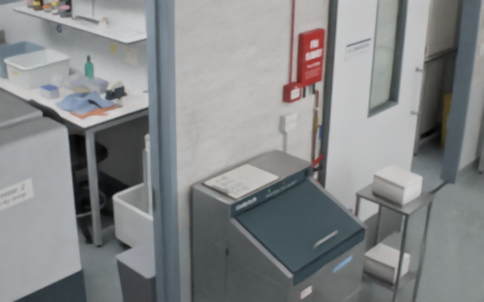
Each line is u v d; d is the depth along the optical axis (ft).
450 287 14.179
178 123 10.050
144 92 14.667
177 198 10.453
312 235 10.369
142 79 15.796
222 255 10.497
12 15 19.287
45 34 18.259
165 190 10.404
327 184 13.203
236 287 10.491
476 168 19.529
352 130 13.298
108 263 14.819
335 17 11.853
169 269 10.963
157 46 9.559
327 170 13.051
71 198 5.149
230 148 11.087
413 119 15.121
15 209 4.787
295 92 11.670
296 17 11.335
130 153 16.875
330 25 11.979
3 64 16.642
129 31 15.145
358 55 12.661
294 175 11.041
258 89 11.165
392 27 13.715
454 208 17.351
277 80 11.459
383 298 13.844
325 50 12.219
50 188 4.970
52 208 5.037
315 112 12.494
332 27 11.962
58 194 5.042
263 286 10.042
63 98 15.600
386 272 13.122
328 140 12.779
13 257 4.890
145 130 16.167
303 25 11.537
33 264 5.048
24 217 4.867
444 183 18.629
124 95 15.758
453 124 18.089
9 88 16.217
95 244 15.501
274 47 11.147
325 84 12.531
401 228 16.421
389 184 12.485
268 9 10.759
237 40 10.449
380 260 13.169
